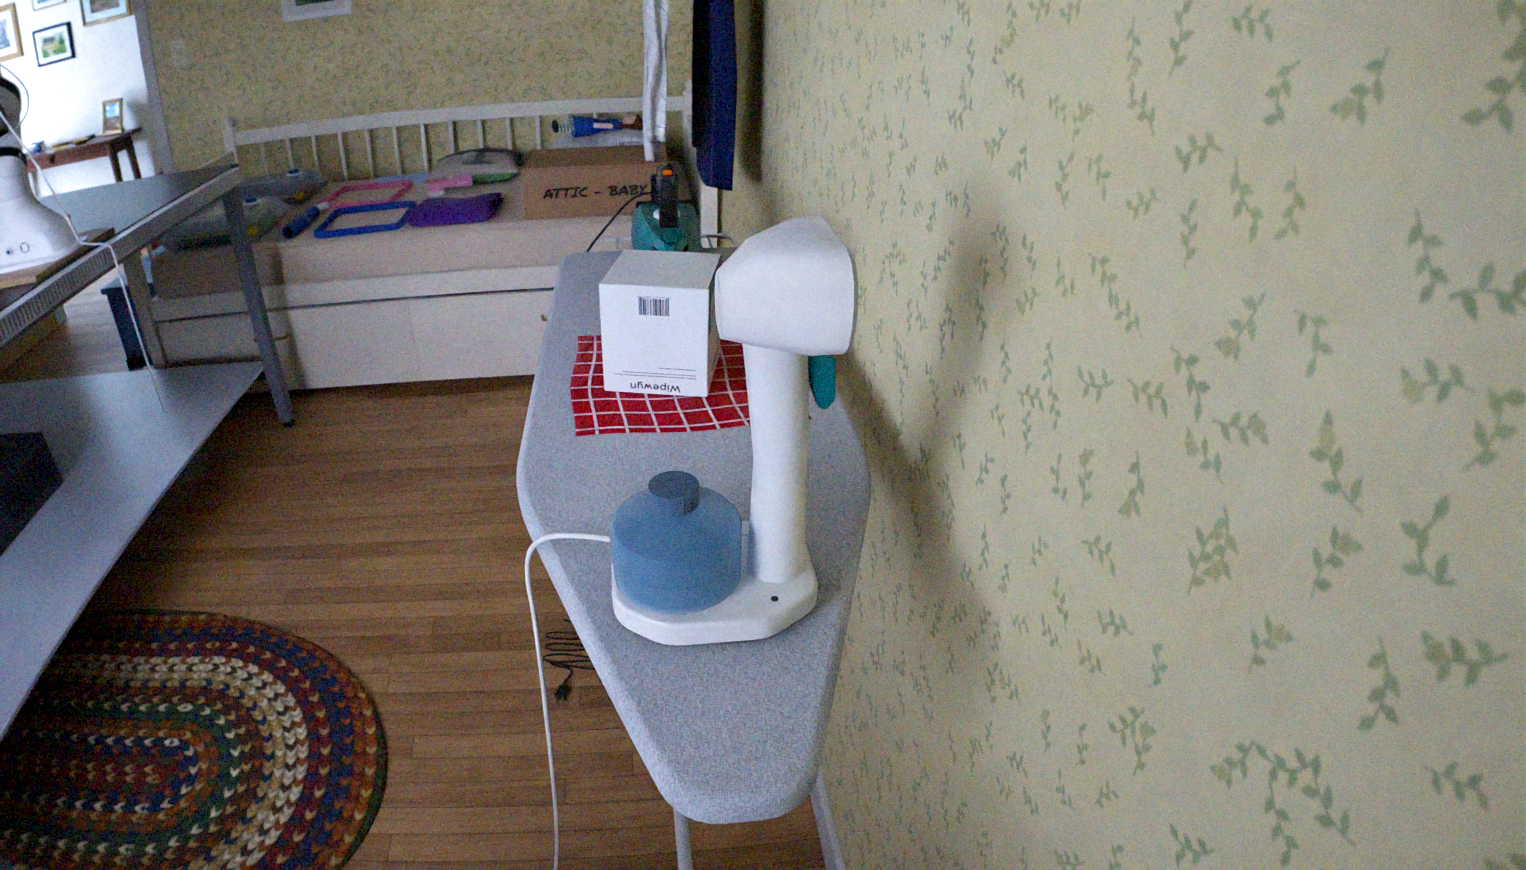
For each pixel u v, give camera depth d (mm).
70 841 1127
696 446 777
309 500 2088
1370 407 252
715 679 532
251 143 2881
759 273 442
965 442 666
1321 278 272
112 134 3757
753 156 1758
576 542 650
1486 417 200
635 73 3048
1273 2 268
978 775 654
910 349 794
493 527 2022
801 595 571
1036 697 547
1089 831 465
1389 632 243
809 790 475
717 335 907
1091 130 430
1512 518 190
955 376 680
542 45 2929
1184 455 374
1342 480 269
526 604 1790
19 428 1944
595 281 1147
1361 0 223
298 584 1800
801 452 529
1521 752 180
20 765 1239
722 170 1537
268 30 2689
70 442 1885
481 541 1973
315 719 1457
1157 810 393
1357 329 255
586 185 2412
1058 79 458
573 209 2449
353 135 3000
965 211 629
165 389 2152
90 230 1427
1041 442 530
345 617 1718
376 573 1851
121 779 1266
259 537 1940
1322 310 273
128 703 1425
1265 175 295
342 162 3007
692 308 800
